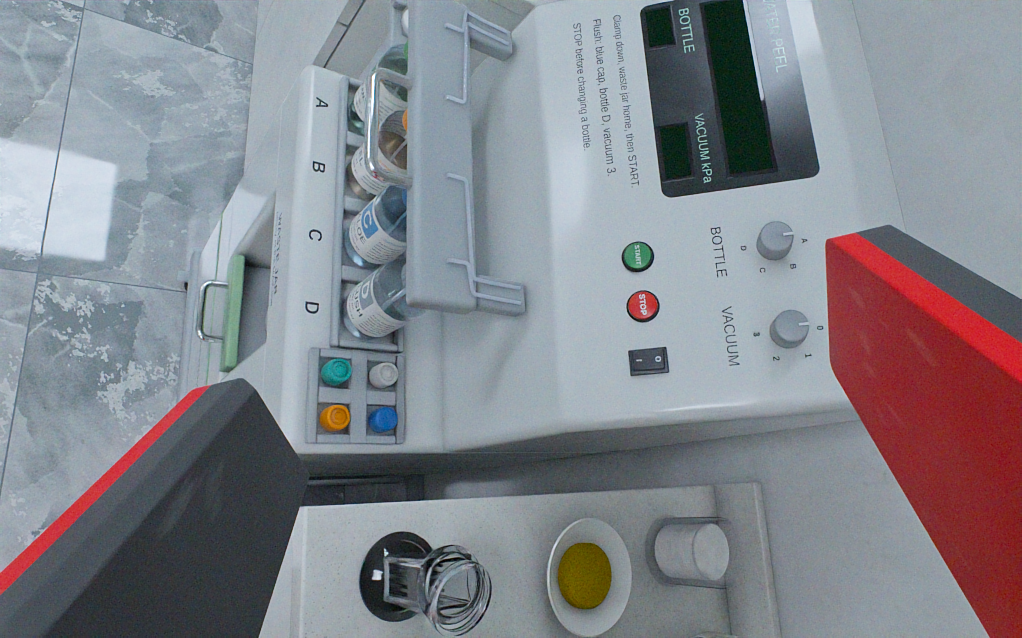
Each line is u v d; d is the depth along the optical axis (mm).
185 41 1432
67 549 56
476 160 702
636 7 612
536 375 563
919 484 63
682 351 518
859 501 656
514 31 669
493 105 686
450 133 568
